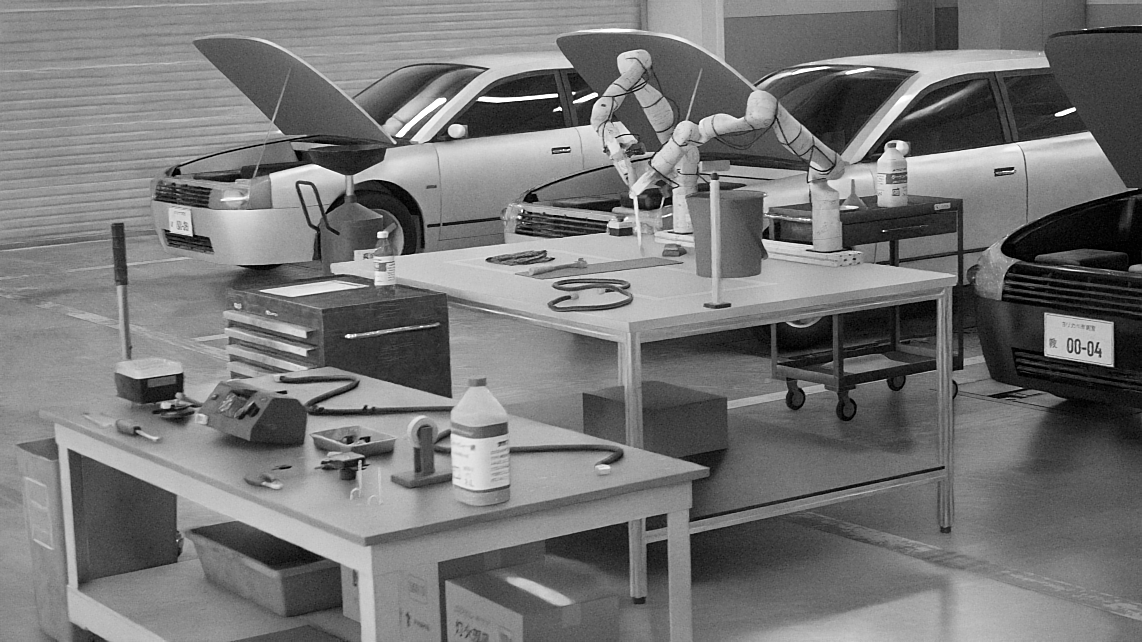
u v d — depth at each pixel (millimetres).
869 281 6689
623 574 6524
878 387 9353
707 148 11220
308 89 13149
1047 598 6123
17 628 6177
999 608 6042
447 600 4968
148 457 5104
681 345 10613
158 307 12555
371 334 6494
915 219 8695
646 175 7043
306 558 5919
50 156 15928
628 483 4613
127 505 5982
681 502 4743
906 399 9067
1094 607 6015
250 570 5475
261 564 5381
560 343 10797
